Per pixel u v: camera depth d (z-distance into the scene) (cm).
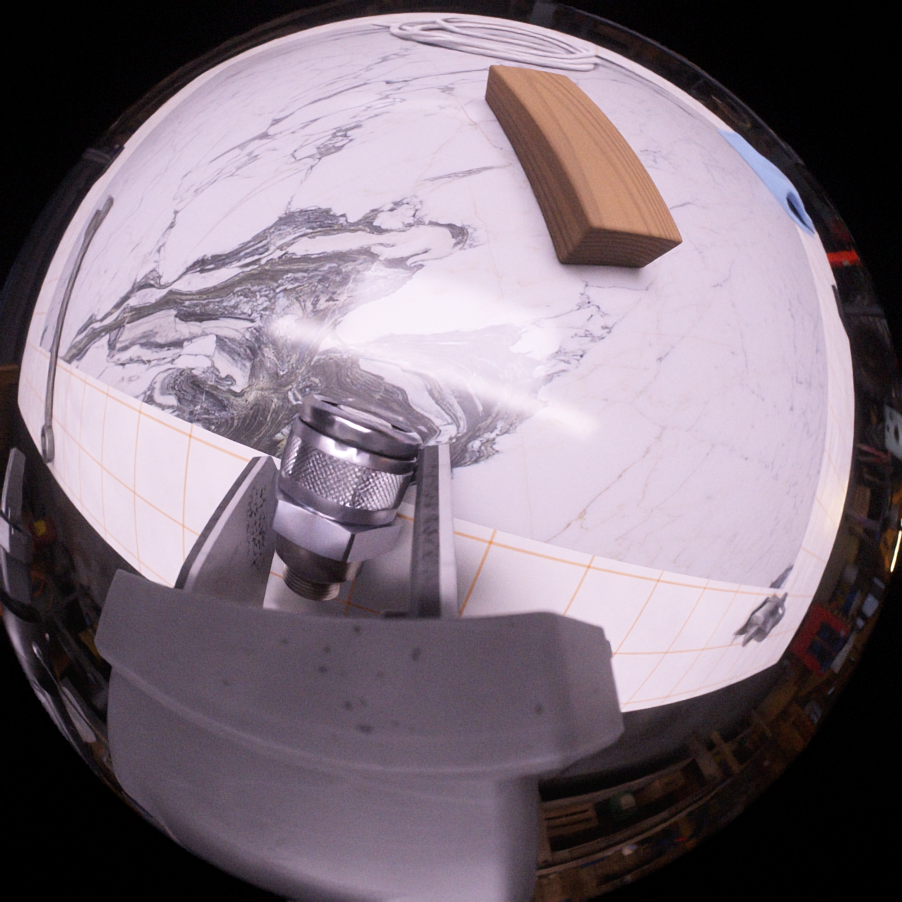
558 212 9.3
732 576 13.2
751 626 13.4
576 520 12.5
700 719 111.5
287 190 10.4
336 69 8.1
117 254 10.1
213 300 11.2
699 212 10.1
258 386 11.8
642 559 12.9
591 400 11.9
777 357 11.3
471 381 11.8
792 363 11.3
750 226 9.8
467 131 9.9
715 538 12.8
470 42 6.3
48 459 11.4
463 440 12.1
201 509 12.7
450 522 7.1
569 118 6.7
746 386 11.6
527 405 11.9
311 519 8.2
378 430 8.3
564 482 12.3
